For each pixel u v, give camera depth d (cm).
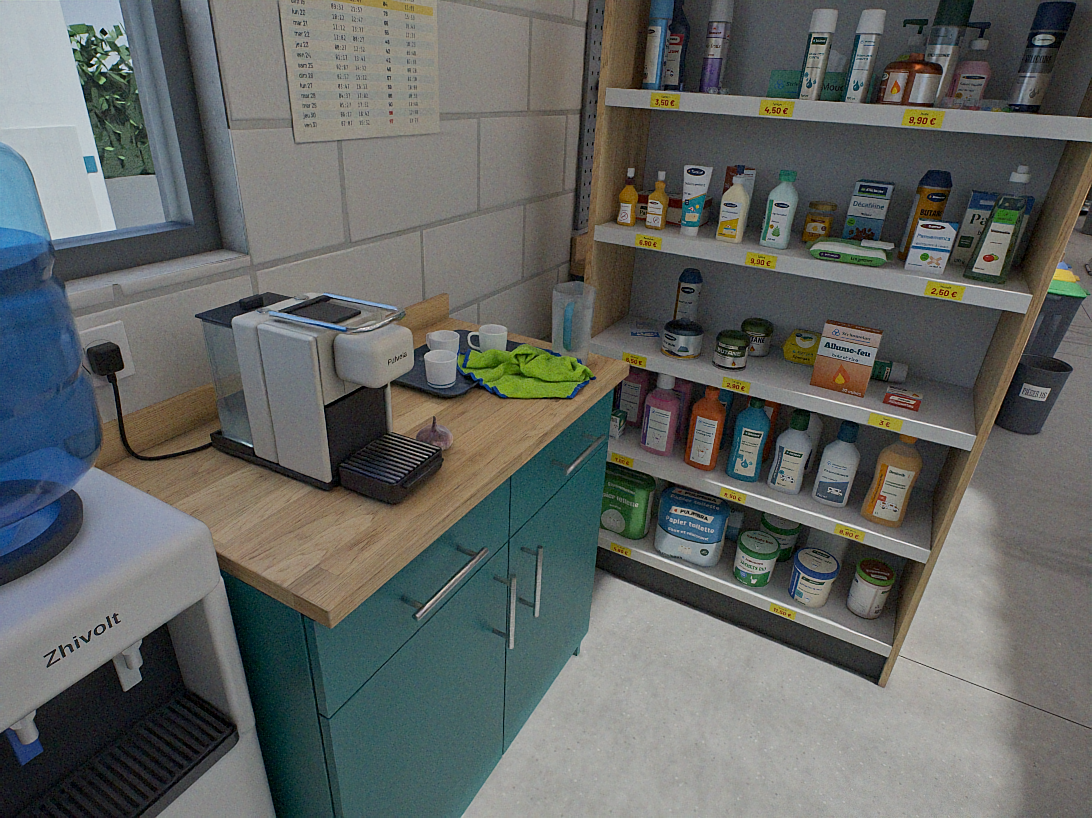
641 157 184.5
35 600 61.9
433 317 156.2
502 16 152.3
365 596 78.8
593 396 127.7
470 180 157.9
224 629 79.9
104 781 79.6
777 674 181.4
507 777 151.0
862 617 182.5
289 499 91.5
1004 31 140.1
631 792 149.3
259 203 109.3
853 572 199.9
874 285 142.6
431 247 151.6
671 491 198.5
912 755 161.2
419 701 104.2
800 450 171.9
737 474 183.1
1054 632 201.0
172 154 103.6
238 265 108.9
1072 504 265.5
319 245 122.8
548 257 202.9
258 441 95.6
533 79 170.2
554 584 145.4
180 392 105.6
